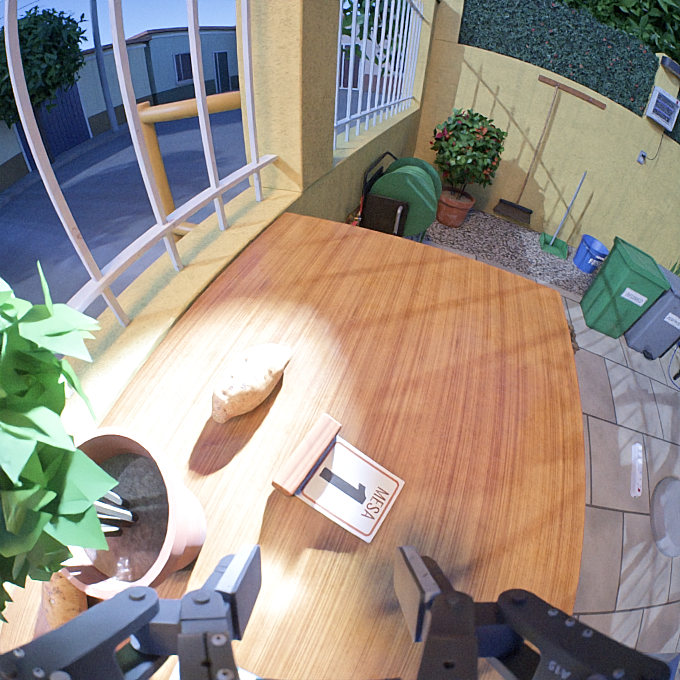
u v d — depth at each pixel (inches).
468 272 19.45
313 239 20.78
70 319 3.36
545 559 8.51
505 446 11.82
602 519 35.14
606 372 55.72
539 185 83.13
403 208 45.40
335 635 7.17
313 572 8.63
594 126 58.77
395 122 52.59
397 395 13.34
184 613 2.02
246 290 17.17
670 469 38.68
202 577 8.06
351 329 15.64
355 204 44.12
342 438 11.98
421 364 14.46
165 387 12.87
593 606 25.57
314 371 13.94
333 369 14.06
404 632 7.23
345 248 20.22
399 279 18.41
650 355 56.94
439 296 17.65
